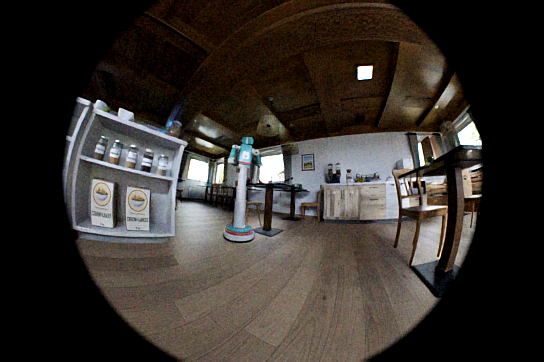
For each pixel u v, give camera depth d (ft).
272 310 1.003
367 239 3.473
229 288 1.414
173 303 0.609
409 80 2.198
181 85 5.561
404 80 2.432
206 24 1.920
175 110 7.111
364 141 8.343
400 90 3.191
